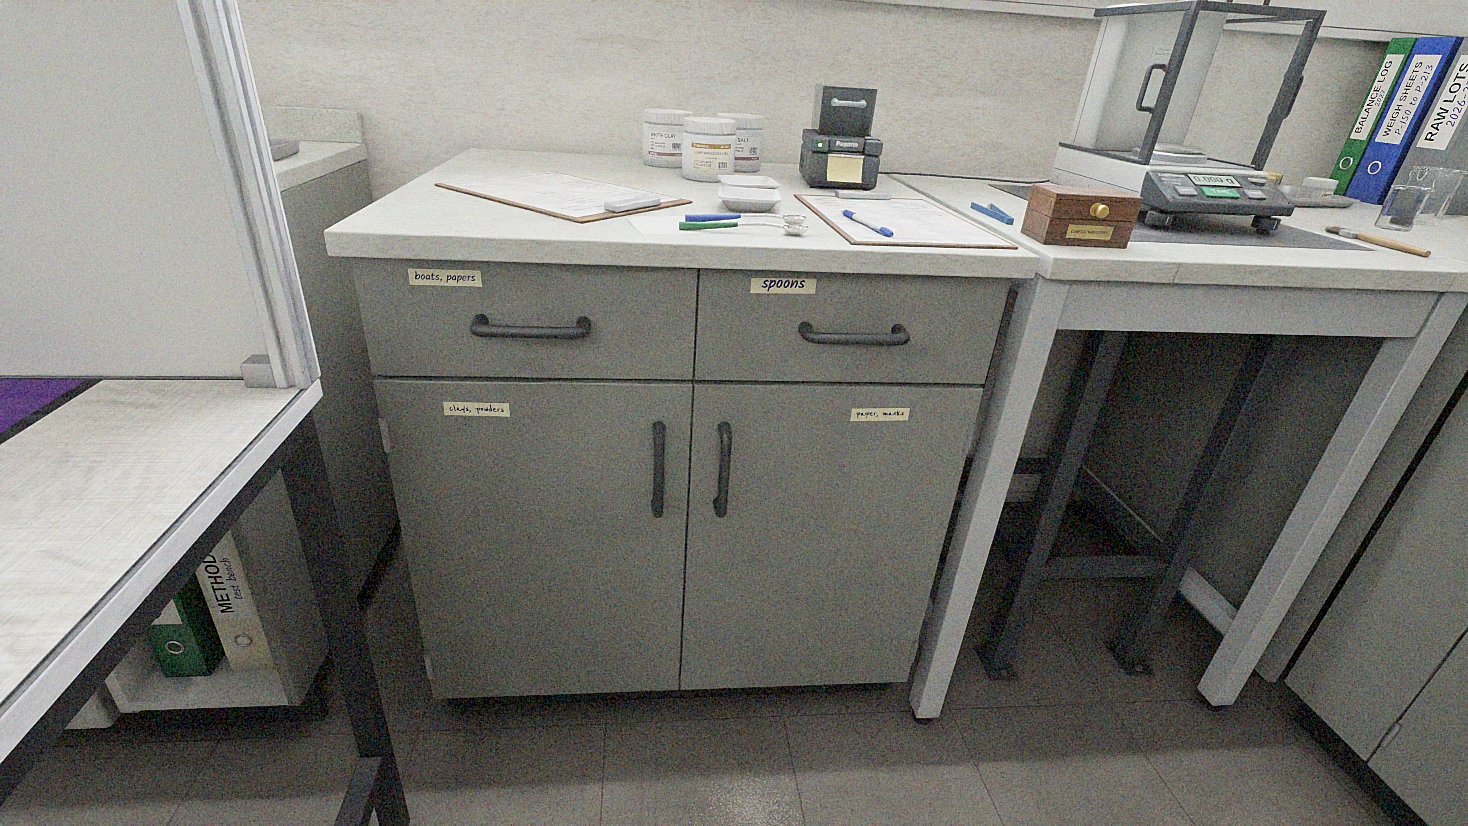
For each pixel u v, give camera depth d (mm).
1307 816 1180
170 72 590
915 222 982
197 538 524
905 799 1164
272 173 636
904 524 1083
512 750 1201
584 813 1110
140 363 702
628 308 879
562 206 936
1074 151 1268
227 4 565
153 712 1184
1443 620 1050
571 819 1100
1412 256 1000
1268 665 1309
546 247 802
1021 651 1478
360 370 1373
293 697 1131
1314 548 1173
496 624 1100
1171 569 1340
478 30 1336
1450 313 979
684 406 949
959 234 928
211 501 541
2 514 503
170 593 508
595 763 1189
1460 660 1026
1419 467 1084
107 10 566
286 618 1094
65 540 482
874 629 1185
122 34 574
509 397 918
